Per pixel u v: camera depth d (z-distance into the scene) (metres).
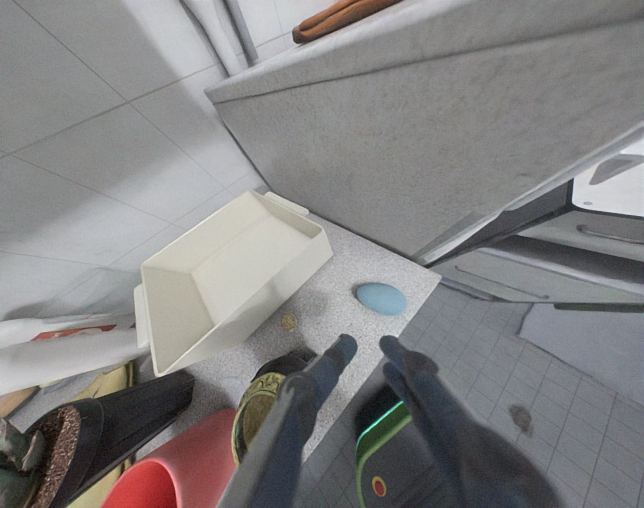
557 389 0.631
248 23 0.259
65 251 0.277
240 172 0.404
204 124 0.299
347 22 0.160
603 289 0.391
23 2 0.153
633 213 0.236
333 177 0.217
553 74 0.062
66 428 0.139
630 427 0.547
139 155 0.267
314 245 0.205
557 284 0.453
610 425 0.559
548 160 0.081
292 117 0.172
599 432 0.557
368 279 0.262
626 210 0.241
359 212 0.251
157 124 0.259
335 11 0.151
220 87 0.214
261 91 0.171
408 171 0.136
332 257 0.305
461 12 0.063
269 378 0.138
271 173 0.366
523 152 0.084
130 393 0.189
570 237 0.323
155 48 0.216
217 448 0.156
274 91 0.160
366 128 0.129
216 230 0.322
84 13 0.174
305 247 0.190
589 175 0.288
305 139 0.189
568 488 0.516
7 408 0.274
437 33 0.071
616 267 0.388
